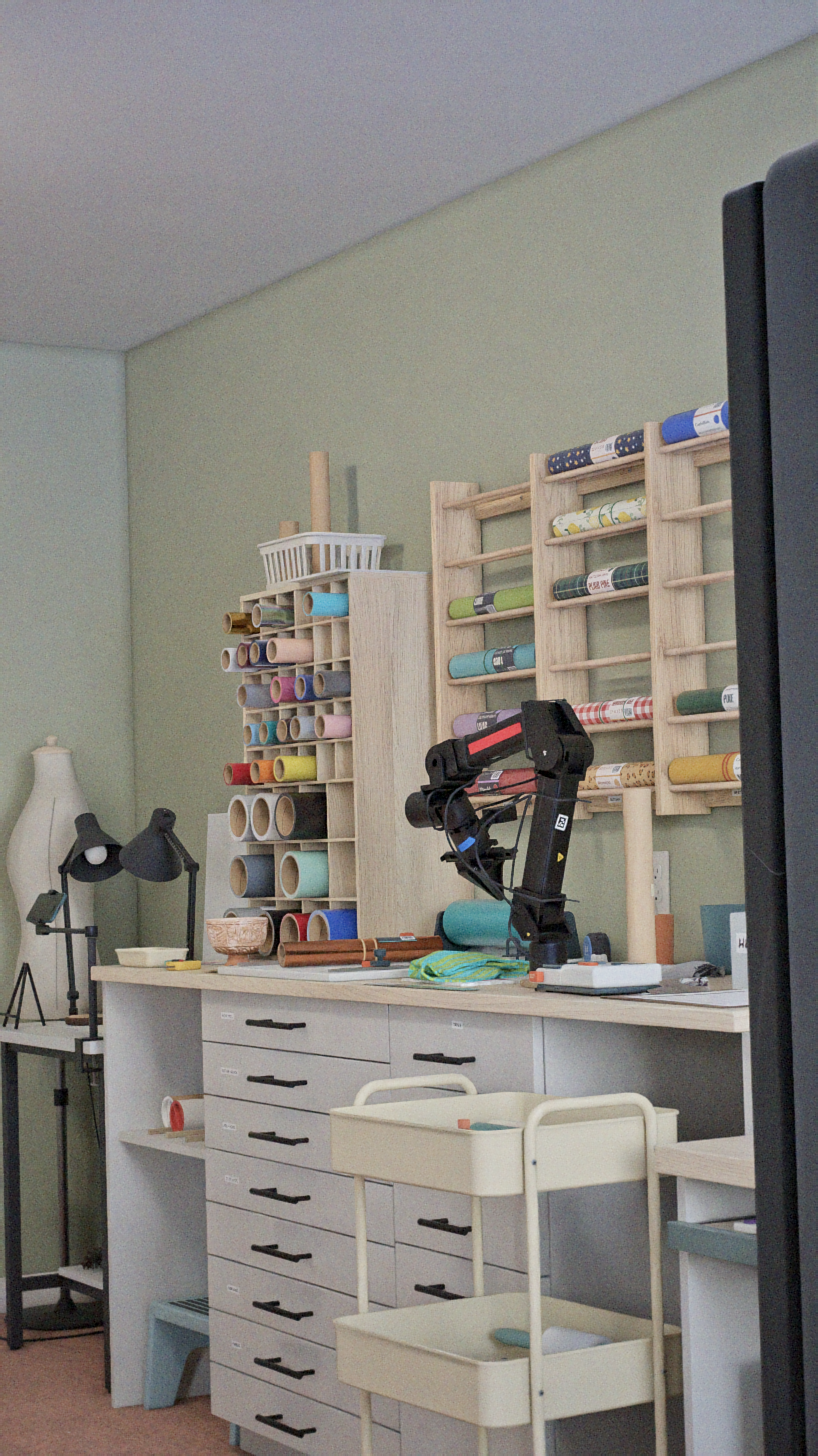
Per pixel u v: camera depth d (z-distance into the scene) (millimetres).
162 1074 5192
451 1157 3214
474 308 5020
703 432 4210
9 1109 5754
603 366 4625
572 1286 3745
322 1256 4315
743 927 3719
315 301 5609
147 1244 5155
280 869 5058
